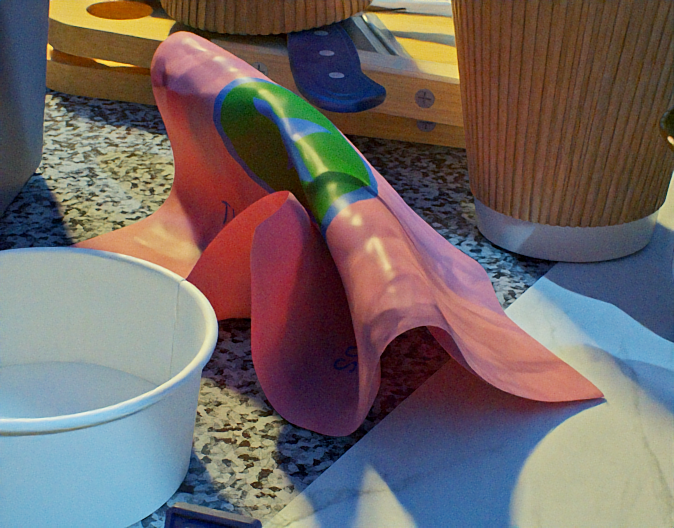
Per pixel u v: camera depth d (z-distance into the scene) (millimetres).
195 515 288
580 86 476
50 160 583
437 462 398
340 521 371
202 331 387
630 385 443
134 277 412
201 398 426
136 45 628
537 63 477
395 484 387
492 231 531
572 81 477
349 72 555
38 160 559
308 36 597
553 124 488
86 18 645
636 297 498
